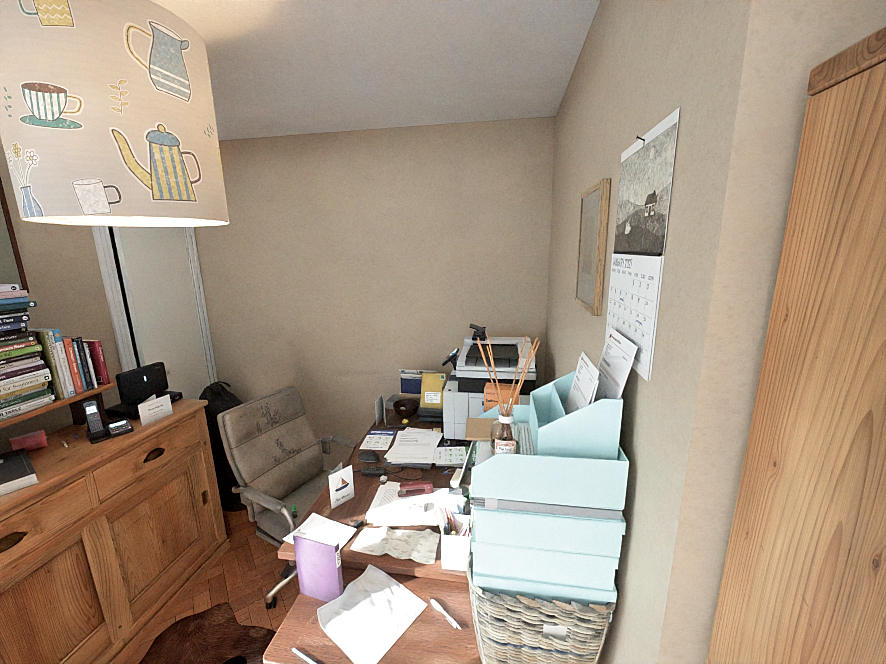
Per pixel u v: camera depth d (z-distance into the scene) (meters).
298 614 1.090
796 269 0.419
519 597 0.806
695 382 0.520
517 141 2.160
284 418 2.108
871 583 0.324
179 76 0.857
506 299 2.372
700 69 0.520
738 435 0.518
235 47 1.329
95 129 0.762
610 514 0.747
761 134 0.437
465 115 2.069
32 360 1.472
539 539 0.786
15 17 0.697
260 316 2.681
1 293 1.366
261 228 2.531
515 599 0.805
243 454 1.873
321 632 1.037
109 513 1.583
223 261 2.631
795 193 0.422
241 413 1.895
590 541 0.769
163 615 1.824
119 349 2.113
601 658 0.955
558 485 0.751
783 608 0.426
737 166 0.448
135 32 0.776
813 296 0.395
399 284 2.463
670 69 0.617
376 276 2.476
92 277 1.979
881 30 0.321
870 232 0.333
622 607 0.804
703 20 0.513
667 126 0.618
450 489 1.576
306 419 2.216
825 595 0.371
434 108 1.957
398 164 2.295
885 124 0.320
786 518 0.426
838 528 0.359
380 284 2.484
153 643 1.708
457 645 0.998
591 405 0.742
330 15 1.158
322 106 1.900
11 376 1.406
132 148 0.799
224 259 2.627
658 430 0.640
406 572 1.204
